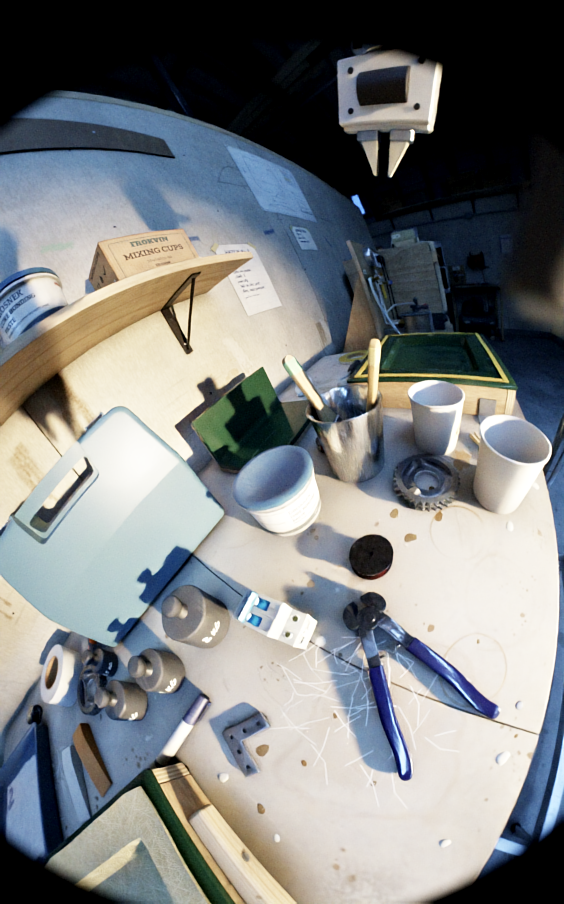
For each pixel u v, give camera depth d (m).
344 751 0.099
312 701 0.151
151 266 0.237
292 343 0.790
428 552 0.213
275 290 0.667
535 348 1.419
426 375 0.343
